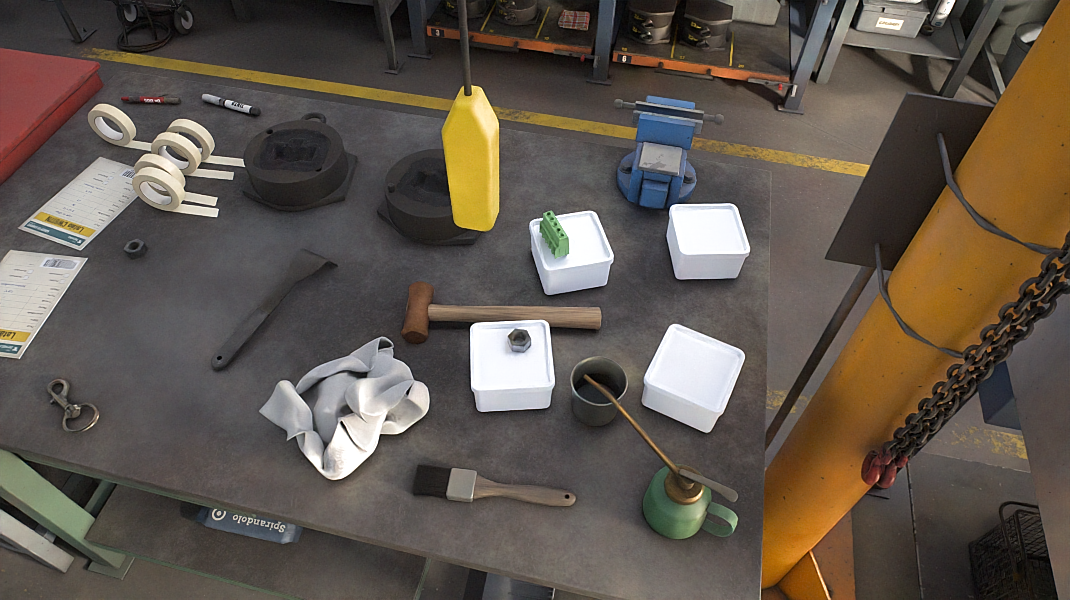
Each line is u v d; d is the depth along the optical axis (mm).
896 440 997
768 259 1218
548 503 927
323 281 1172
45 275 1169
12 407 1012
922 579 1525
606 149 1397
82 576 1704
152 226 1247
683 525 872
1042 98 660
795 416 2018
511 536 907
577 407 989
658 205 1235
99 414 1008
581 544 902
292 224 1254
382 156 1374
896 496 1868
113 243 1219
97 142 1391
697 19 2823
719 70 2865
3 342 1082
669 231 1213
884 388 1001
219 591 1690
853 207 971
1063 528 1033
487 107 878
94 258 1197
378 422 961
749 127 2856
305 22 3312
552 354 1087
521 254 1217
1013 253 754
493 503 935
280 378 1052
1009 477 1679
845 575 1716
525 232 1250
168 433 991
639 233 1252
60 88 1445
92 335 1095
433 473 950
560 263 1118
